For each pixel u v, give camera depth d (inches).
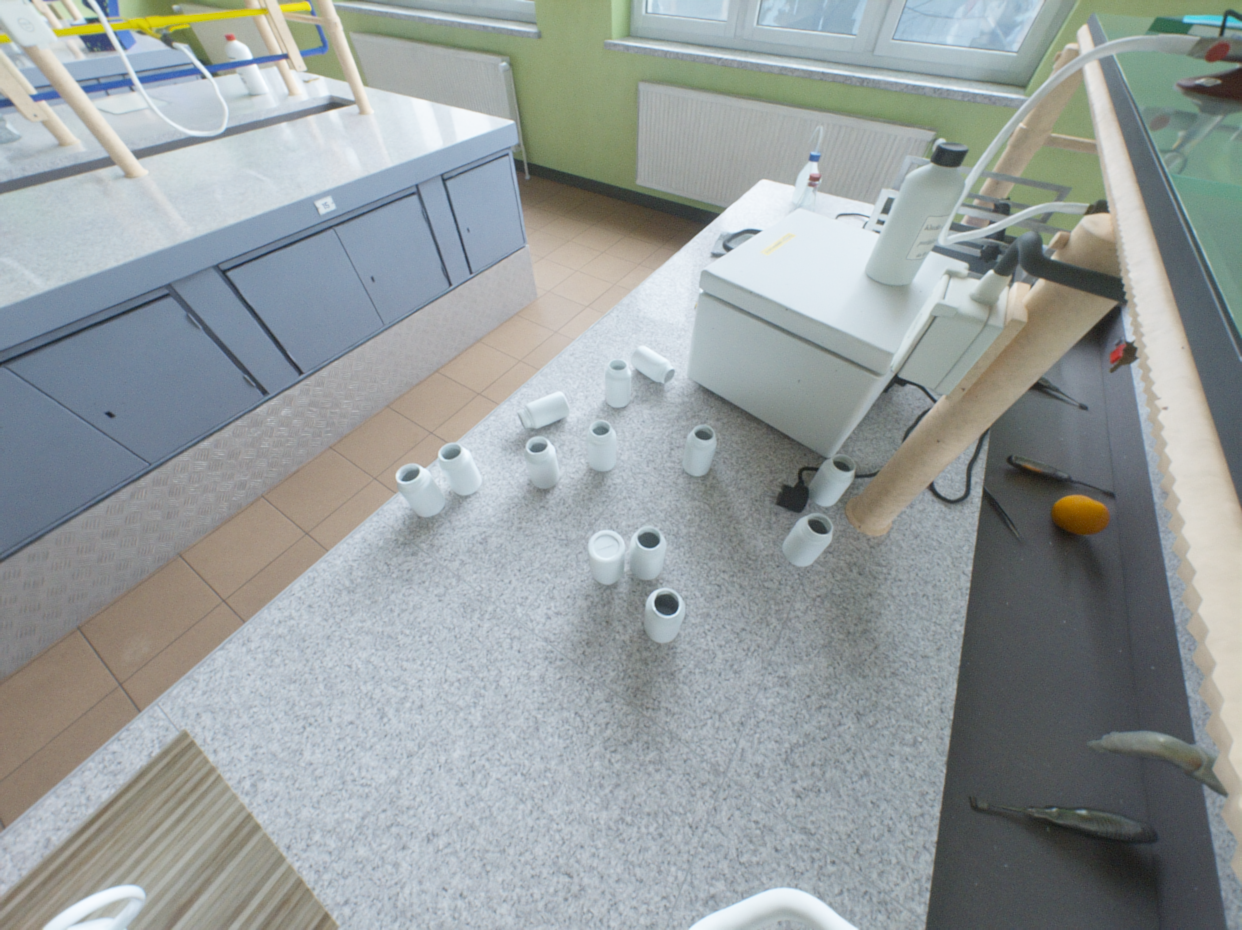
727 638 21.61
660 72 108.21
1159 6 66.01
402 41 137.34
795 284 25.51
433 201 69.91
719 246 47.08
